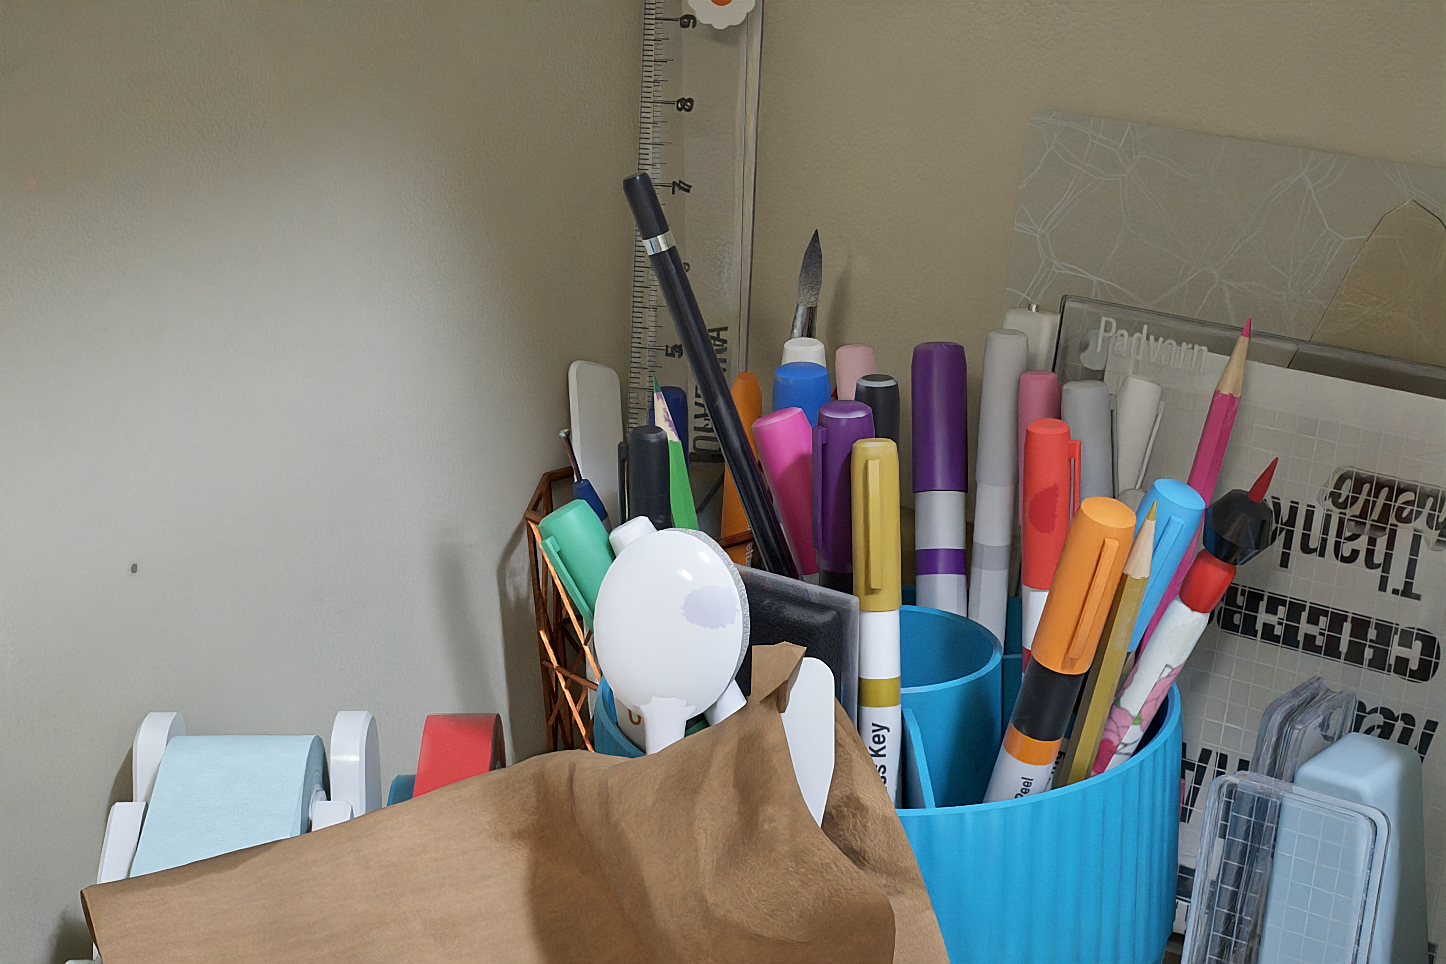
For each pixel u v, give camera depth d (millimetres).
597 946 758
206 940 749
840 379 905
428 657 973
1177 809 831
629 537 777
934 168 962
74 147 824
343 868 767
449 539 970
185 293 864
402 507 950
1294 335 899
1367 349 885
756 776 670
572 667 1029
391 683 962
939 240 968
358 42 897
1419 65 852
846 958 672
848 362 904
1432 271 866
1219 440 828
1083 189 930
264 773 822
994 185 950
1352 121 869
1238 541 757
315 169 894
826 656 786
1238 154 895
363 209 912
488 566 986
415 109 921
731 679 766
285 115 881
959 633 851
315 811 818
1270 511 761
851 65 971
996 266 957
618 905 752
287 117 881
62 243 827
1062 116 928
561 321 991
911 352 987
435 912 765
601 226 997
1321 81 872
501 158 954
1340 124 872
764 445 828
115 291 845
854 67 971
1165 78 903
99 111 828
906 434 996
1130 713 789
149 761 850
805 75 984
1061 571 748
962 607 889
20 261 817
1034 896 781
